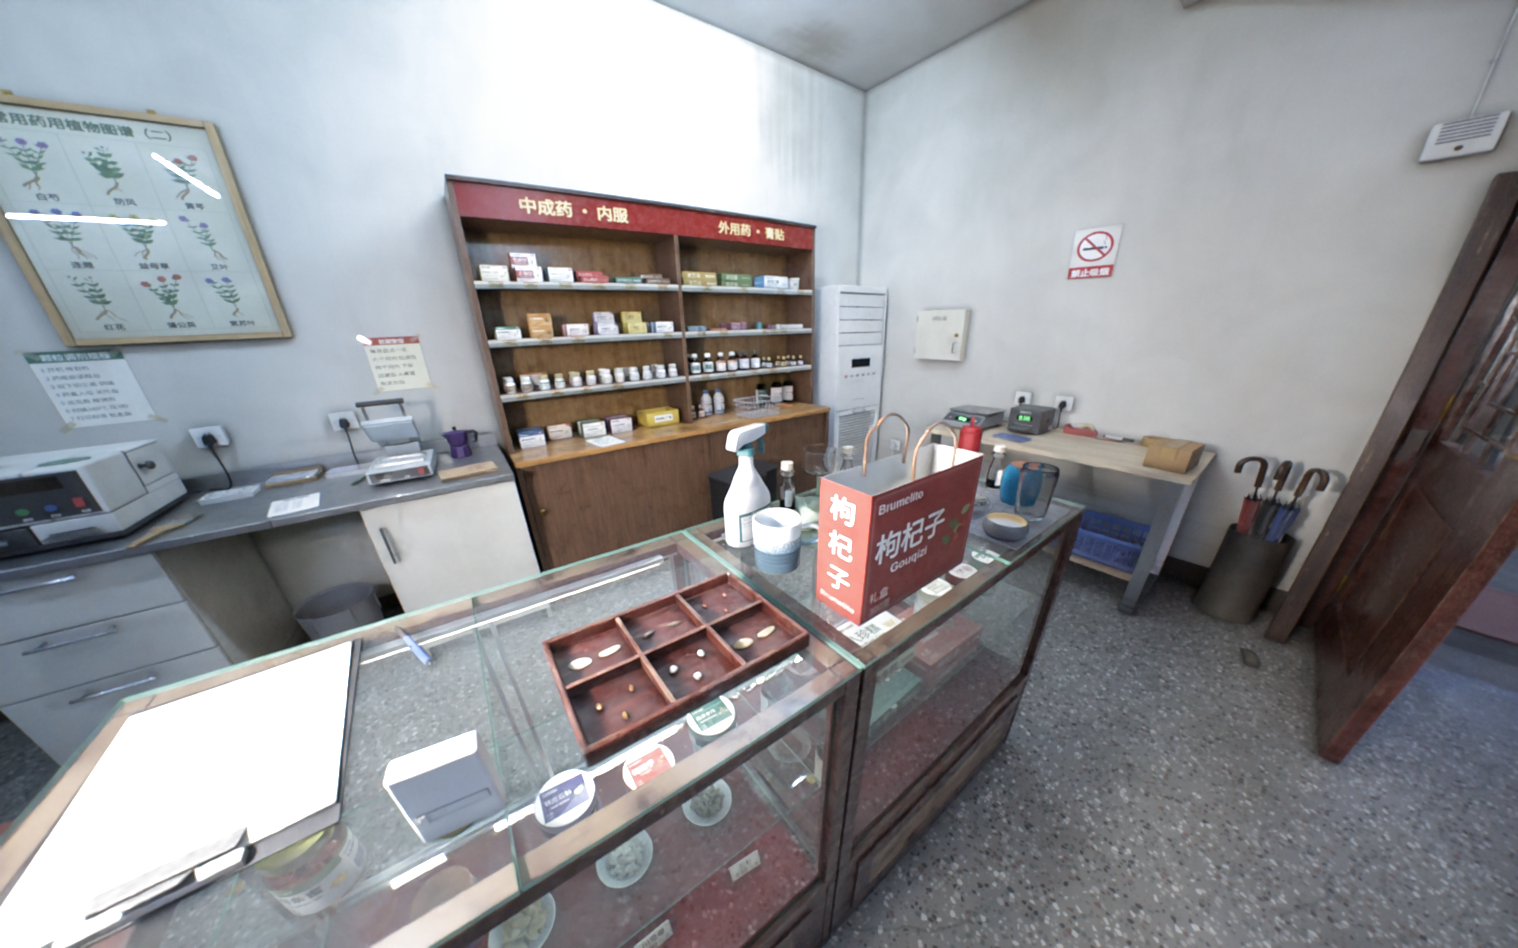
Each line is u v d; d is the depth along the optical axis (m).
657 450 2.176
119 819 0.340
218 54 1.242
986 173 2.302
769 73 2.328
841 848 0.702
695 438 2.289
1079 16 1.800
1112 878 0.926
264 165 1.376
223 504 1.378
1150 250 1.842
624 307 2.255
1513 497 0.834
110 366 1.303
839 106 2.661
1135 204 1.839
